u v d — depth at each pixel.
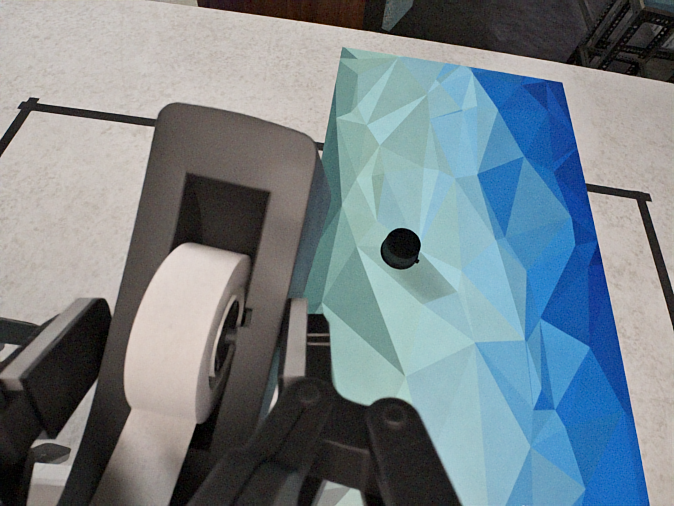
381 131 0.496
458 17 2.123
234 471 0.060
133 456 0.098
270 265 0.116
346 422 0.082
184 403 0.098
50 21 0.542
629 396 0.368
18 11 0.548
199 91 0.502
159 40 0.541
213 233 0.140
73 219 0.404
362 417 0.083
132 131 0.463
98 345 0.113
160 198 0.114
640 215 0.472
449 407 0.350
